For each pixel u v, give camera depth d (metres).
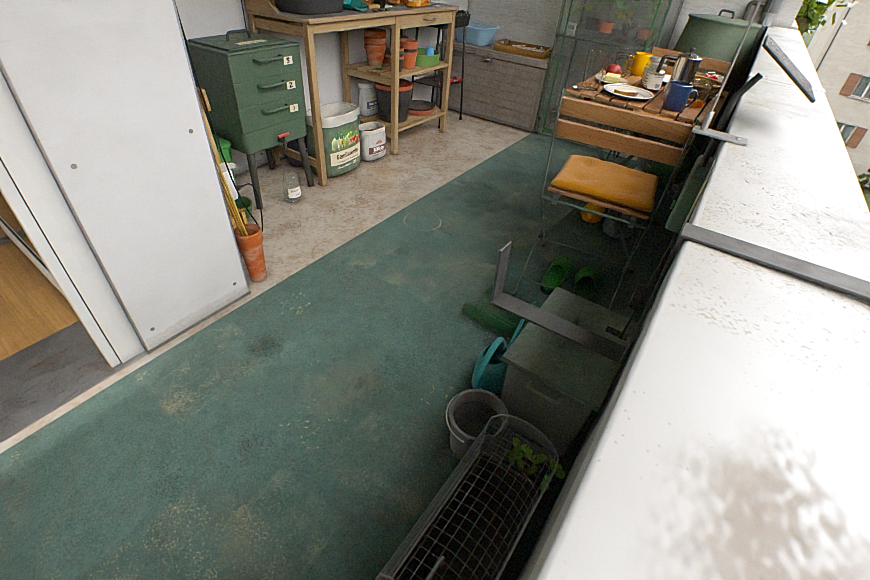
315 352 1.473
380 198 2.379
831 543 0.183
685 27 2.564
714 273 0.347
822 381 0.260
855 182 0.537
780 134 0.678
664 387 0.250
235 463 1.145
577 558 0.175
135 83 1.061
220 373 1.376
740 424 0.232
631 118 1.232
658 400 0.242
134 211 1.195
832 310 0.318
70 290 1.157
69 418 1.209
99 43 0.962
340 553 0.992
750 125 0.704
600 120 1.283
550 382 1.056
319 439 1.219
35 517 0.992
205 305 1.540
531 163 2.898
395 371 1.431
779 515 0.192
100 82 0.998
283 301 1.665
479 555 1.000
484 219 2.260
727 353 0.275
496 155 2.968
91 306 1.219
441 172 2.699
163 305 1.397
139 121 1.107
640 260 2.052
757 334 0.291
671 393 0.247
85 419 1.211
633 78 1.948
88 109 1.001
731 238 0.385
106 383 1.318
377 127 2.808
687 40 2.523
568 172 1.583
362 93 2.873
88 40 0.942
